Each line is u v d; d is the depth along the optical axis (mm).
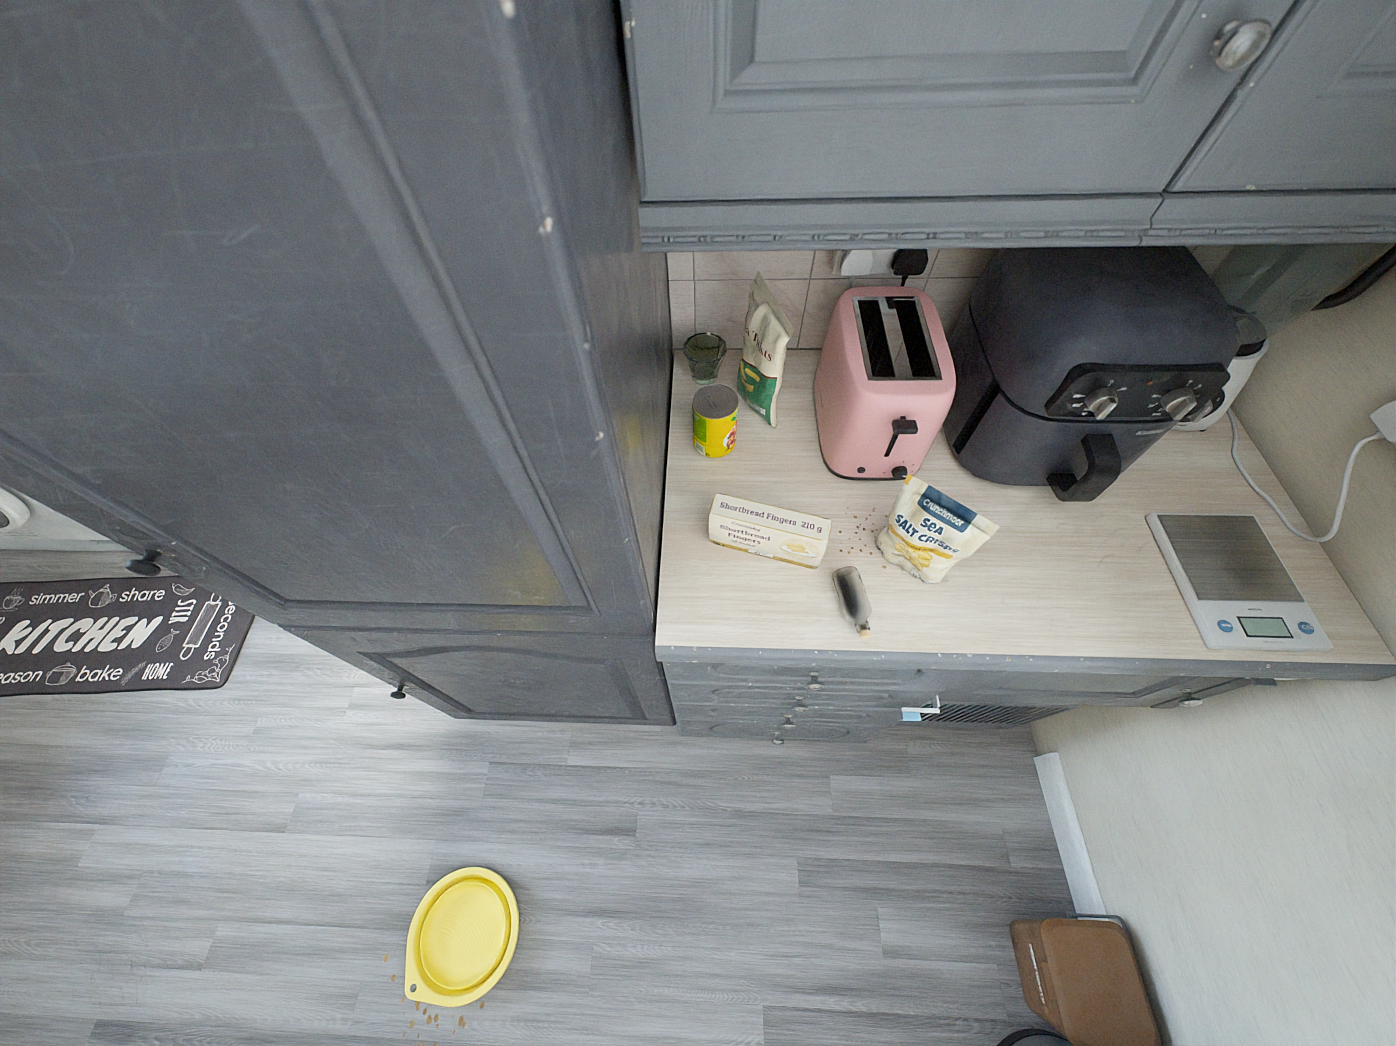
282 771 1555
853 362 785
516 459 473
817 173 497
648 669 984
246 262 308
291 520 564
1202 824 1001
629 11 407
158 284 323
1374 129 451
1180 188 499
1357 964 761
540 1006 1265
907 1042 1209
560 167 283
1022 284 727
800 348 1083
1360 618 753
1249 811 915
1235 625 736
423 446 448
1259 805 898
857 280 942
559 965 1303
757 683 953
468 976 1294
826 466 924
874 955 1290
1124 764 1190
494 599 727
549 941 1327
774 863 1393
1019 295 727
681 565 836
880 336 838
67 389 405
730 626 782
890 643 760
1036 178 494
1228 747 953
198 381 393
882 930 1314
